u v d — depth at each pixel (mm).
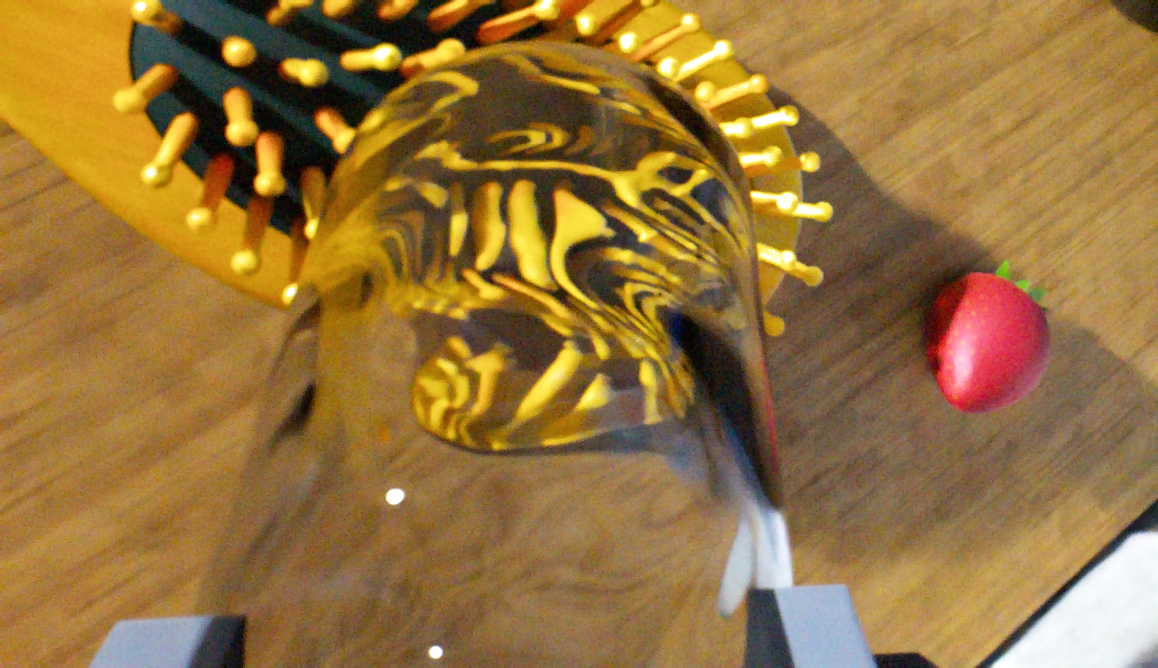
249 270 208
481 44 235
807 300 294
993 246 320
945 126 307
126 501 229
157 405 229
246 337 235
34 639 225
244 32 214
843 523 308
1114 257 342
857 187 296
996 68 313
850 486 307
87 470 225
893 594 319
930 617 326
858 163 296
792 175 274
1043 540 343
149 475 230
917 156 304
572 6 238
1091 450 347
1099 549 355
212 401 233
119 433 227
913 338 311
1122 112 336
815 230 292
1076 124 329
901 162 302
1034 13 316
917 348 312
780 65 282
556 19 240
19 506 221
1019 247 324
